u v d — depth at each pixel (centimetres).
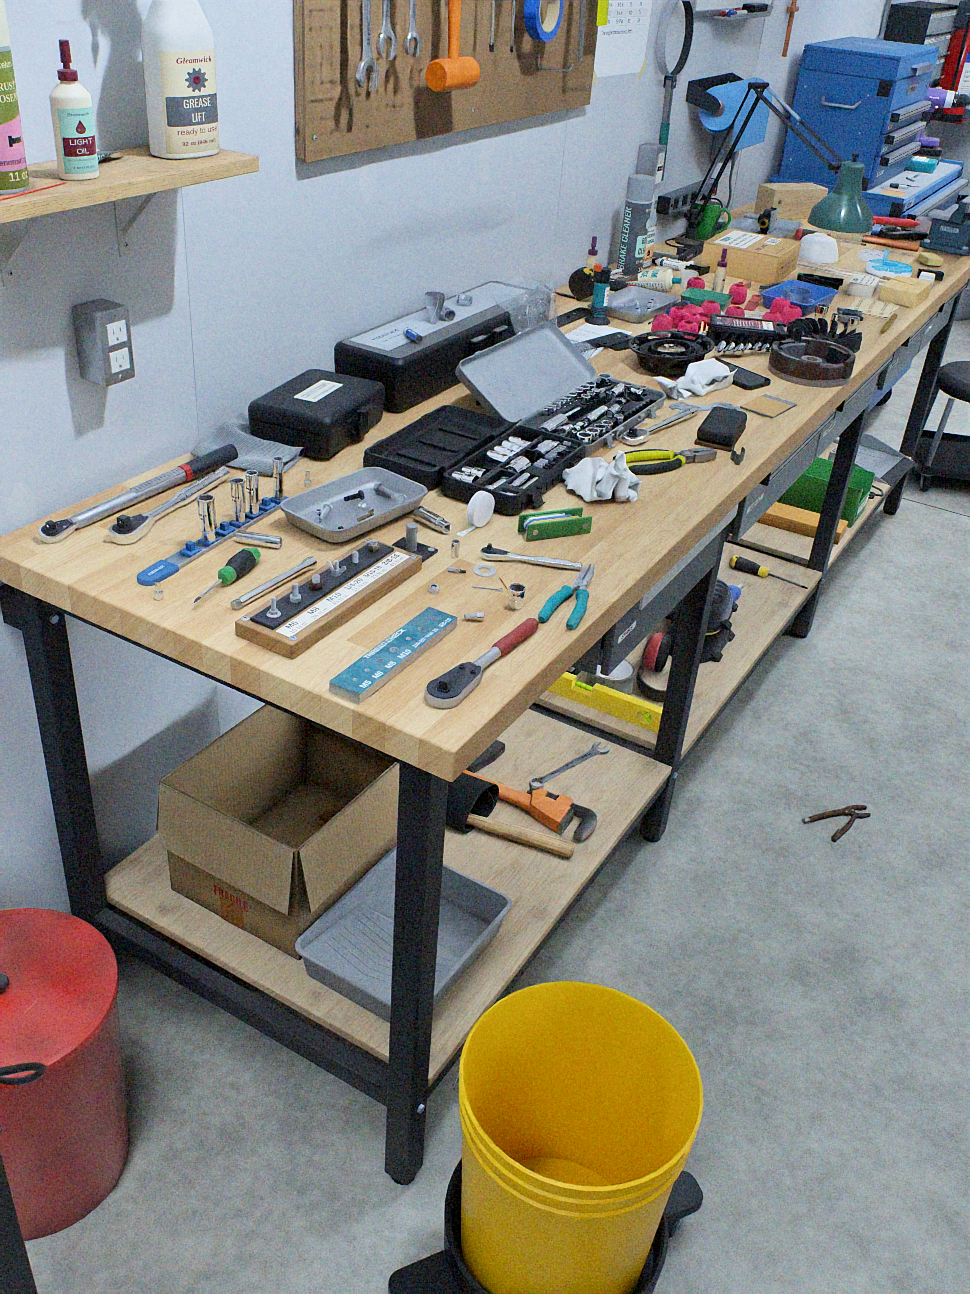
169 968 189.1
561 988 159.2
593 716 250.1
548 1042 164.2
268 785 214.5
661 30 281.5
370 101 196.0
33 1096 152.0
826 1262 174.8
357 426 193.4
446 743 127.9
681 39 298.0
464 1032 178.7
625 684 253.5
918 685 309.5
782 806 263.6
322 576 151.3
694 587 216.2
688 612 219.3
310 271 201.3
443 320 220.5
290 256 195.5
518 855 212.4
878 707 299.6
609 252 303.6
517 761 235.4
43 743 176.8
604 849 215.3
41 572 152.6
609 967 220.3
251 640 141.7
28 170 143.2
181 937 190.7
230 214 180.1
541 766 234.5
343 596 148.3
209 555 159.3
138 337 172.2
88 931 169.1
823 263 317.7
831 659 317.4
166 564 154.7
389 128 202.9
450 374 216.3
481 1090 160.1
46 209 133.3
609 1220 139.3
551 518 170.2
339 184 200.2
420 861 142.4
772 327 250.6
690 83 310.6
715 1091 198.8
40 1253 167.9
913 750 285.0
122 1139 176.2
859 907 238.3
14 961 163.7
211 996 186.0
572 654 149.2
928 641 329.0
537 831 218.2
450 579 158.3
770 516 332.4
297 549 162.5
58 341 159.8
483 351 206.9
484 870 208.5
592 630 152.7
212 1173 180.0
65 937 168.0
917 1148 192.2
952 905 240.6
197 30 148.6
